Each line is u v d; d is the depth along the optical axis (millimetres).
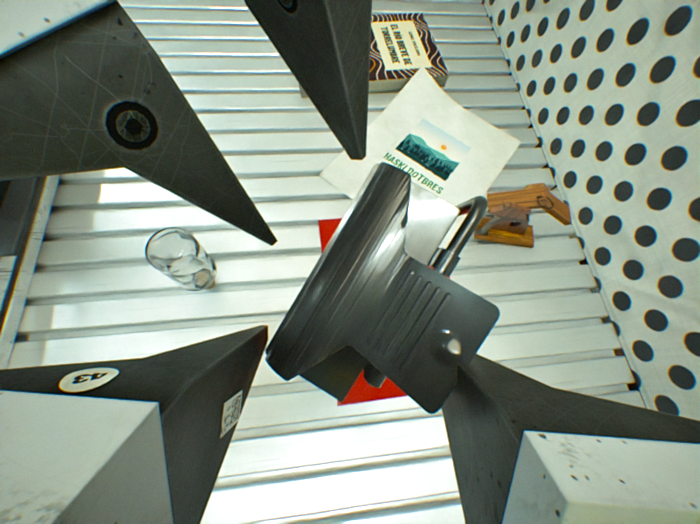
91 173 397
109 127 56
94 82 52
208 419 70
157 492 53
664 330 322
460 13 580
